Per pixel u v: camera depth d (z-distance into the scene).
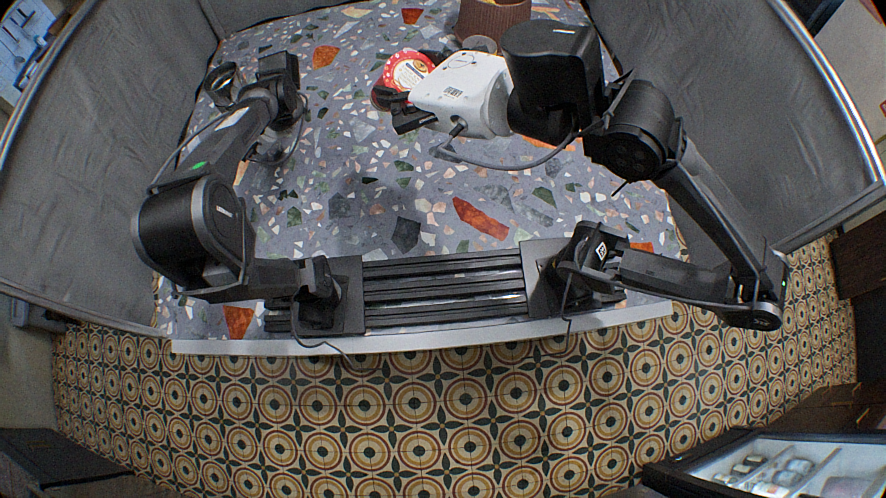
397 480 1.316
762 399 1.330
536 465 1.326
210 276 0.292
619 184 0.741
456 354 1.463
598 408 1.386
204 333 0.657
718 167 0.536
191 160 0.264
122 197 0.578
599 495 1.269
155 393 1.385
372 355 1.464
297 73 0.504
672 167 0.258
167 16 0.600
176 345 0.651
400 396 1.417
